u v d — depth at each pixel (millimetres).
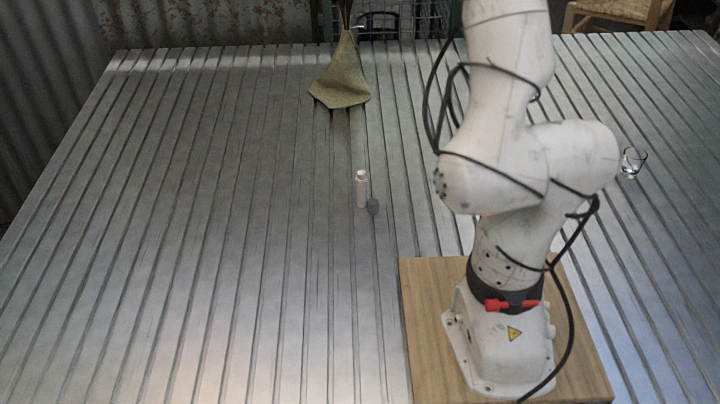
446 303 1038
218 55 1816
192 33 1900
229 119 1537
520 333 883
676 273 1100
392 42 1859
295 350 988
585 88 1619
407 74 1700
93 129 1515
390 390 927
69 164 1401
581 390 904
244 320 1038
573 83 1641
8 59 1958
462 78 1676
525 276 858
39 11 1849
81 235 1216
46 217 1258
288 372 956
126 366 985
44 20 1864
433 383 918
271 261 1145
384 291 1082
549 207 787
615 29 3727
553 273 896
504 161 726
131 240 1198
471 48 761
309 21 1881
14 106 2064
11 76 1993
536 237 816
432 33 2534
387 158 1393
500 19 723
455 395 902
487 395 894
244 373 956
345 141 1450
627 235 1192
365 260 1142
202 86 1672
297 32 1916
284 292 1100
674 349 974
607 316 1028
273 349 990
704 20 3286
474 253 892
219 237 1200
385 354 978
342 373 952
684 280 1087
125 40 1908
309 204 1274
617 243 1163
